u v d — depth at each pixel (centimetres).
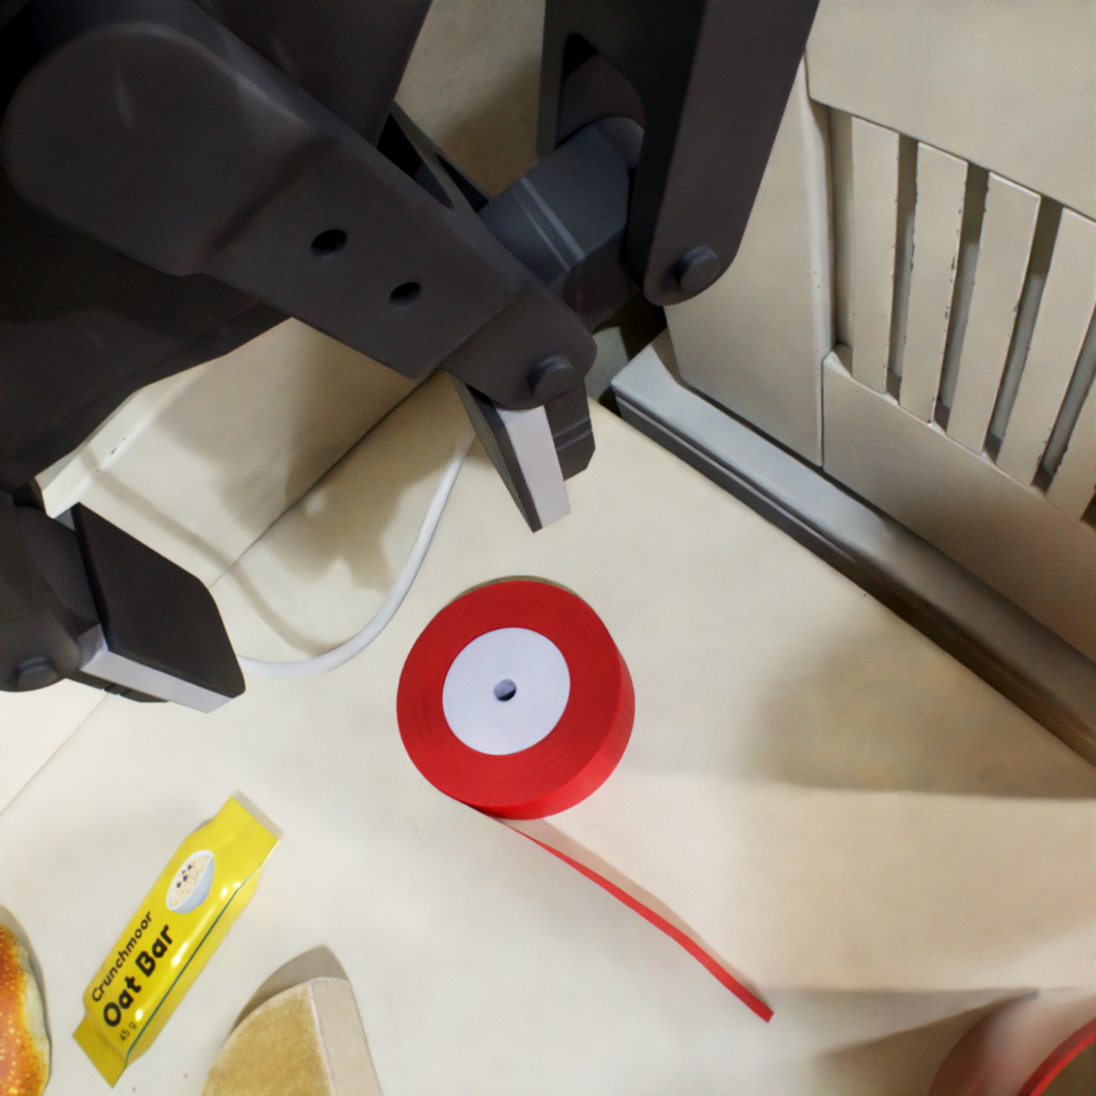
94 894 30.8
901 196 21.4
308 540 35.8
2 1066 25.5
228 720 32.8
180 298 5.6
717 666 28.3
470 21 31.5
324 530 35.8
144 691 10.7
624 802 27.1
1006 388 23.9
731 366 34.8
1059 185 15.6
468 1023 25.0
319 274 5.4
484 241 6.6
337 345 33.3
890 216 20.8
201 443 31.4
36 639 8.1
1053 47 13.1
